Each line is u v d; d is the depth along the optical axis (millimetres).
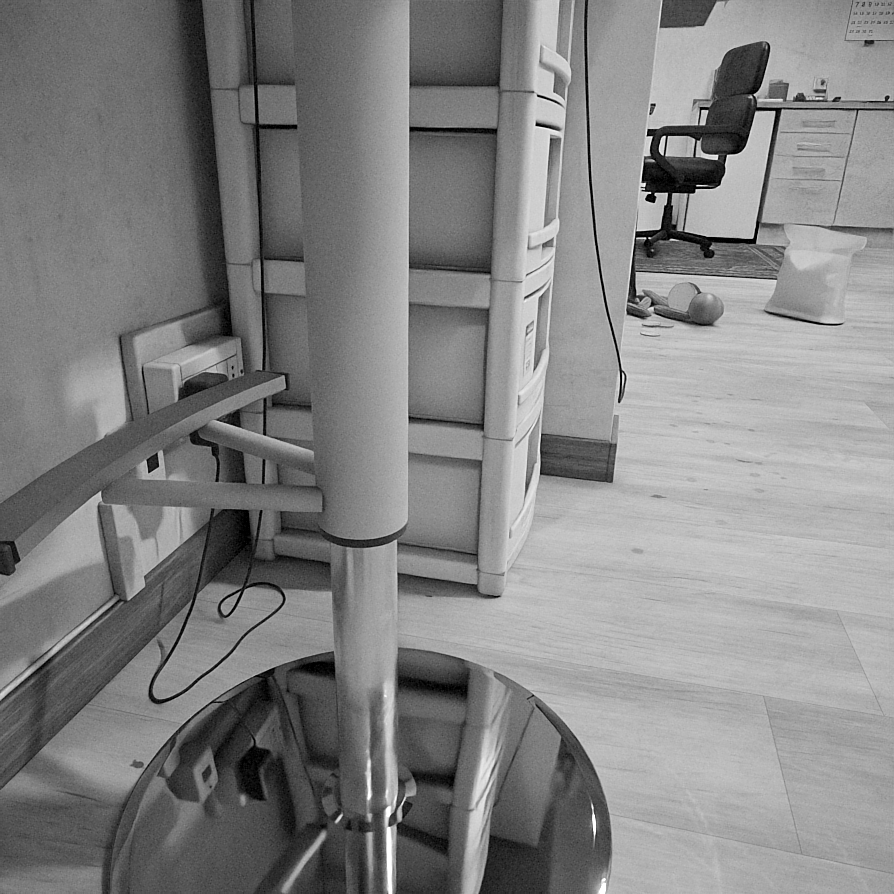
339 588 514
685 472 1298
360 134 390
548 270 903
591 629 857
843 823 612
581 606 900
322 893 529
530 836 579
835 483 1269
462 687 740
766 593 938
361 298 423
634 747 686
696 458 1361
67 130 628
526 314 826
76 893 538
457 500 915
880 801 635
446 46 728
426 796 610
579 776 637
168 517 842
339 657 539
